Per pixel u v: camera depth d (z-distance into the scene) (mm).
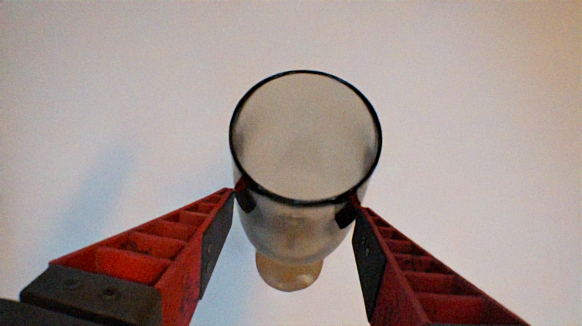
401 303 92
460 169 363
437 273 110
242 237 329
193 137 370
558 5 489
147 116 380
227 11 447
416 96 399
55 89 394
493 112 394
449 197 350
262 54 417
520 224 339
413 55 424
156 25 436
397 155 368
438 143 375
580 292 308
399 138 376
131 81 399
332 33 434
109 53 416
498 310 84
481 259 324
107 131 371
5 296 294
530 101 403
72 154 359
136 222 332
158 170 354
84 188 344
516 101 402
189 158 360
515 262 322
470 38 442
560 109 401
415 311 81
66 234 323
